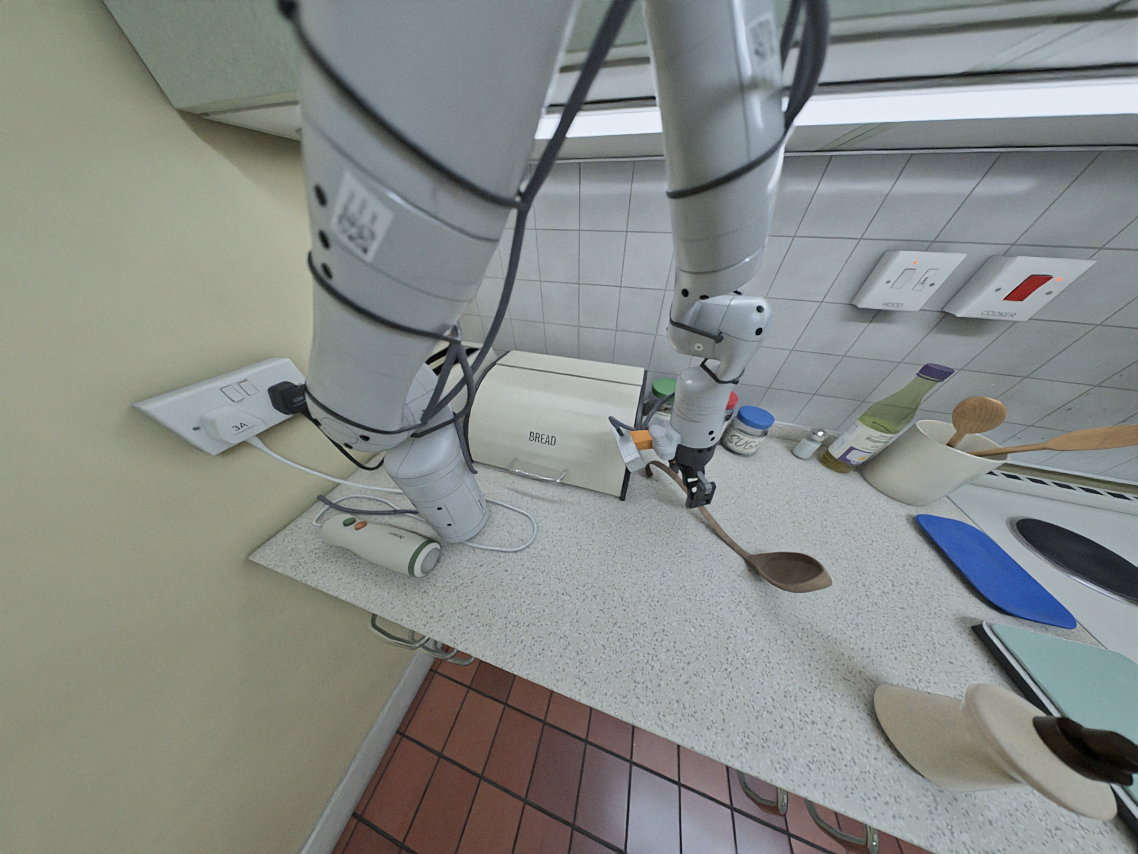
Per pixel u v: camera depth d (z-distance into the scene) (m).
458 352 0.192
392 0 0.073
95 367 0.261
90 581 0.280
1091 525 0.486
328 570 0.386
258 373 0.355
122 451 0.284
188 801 0.386
